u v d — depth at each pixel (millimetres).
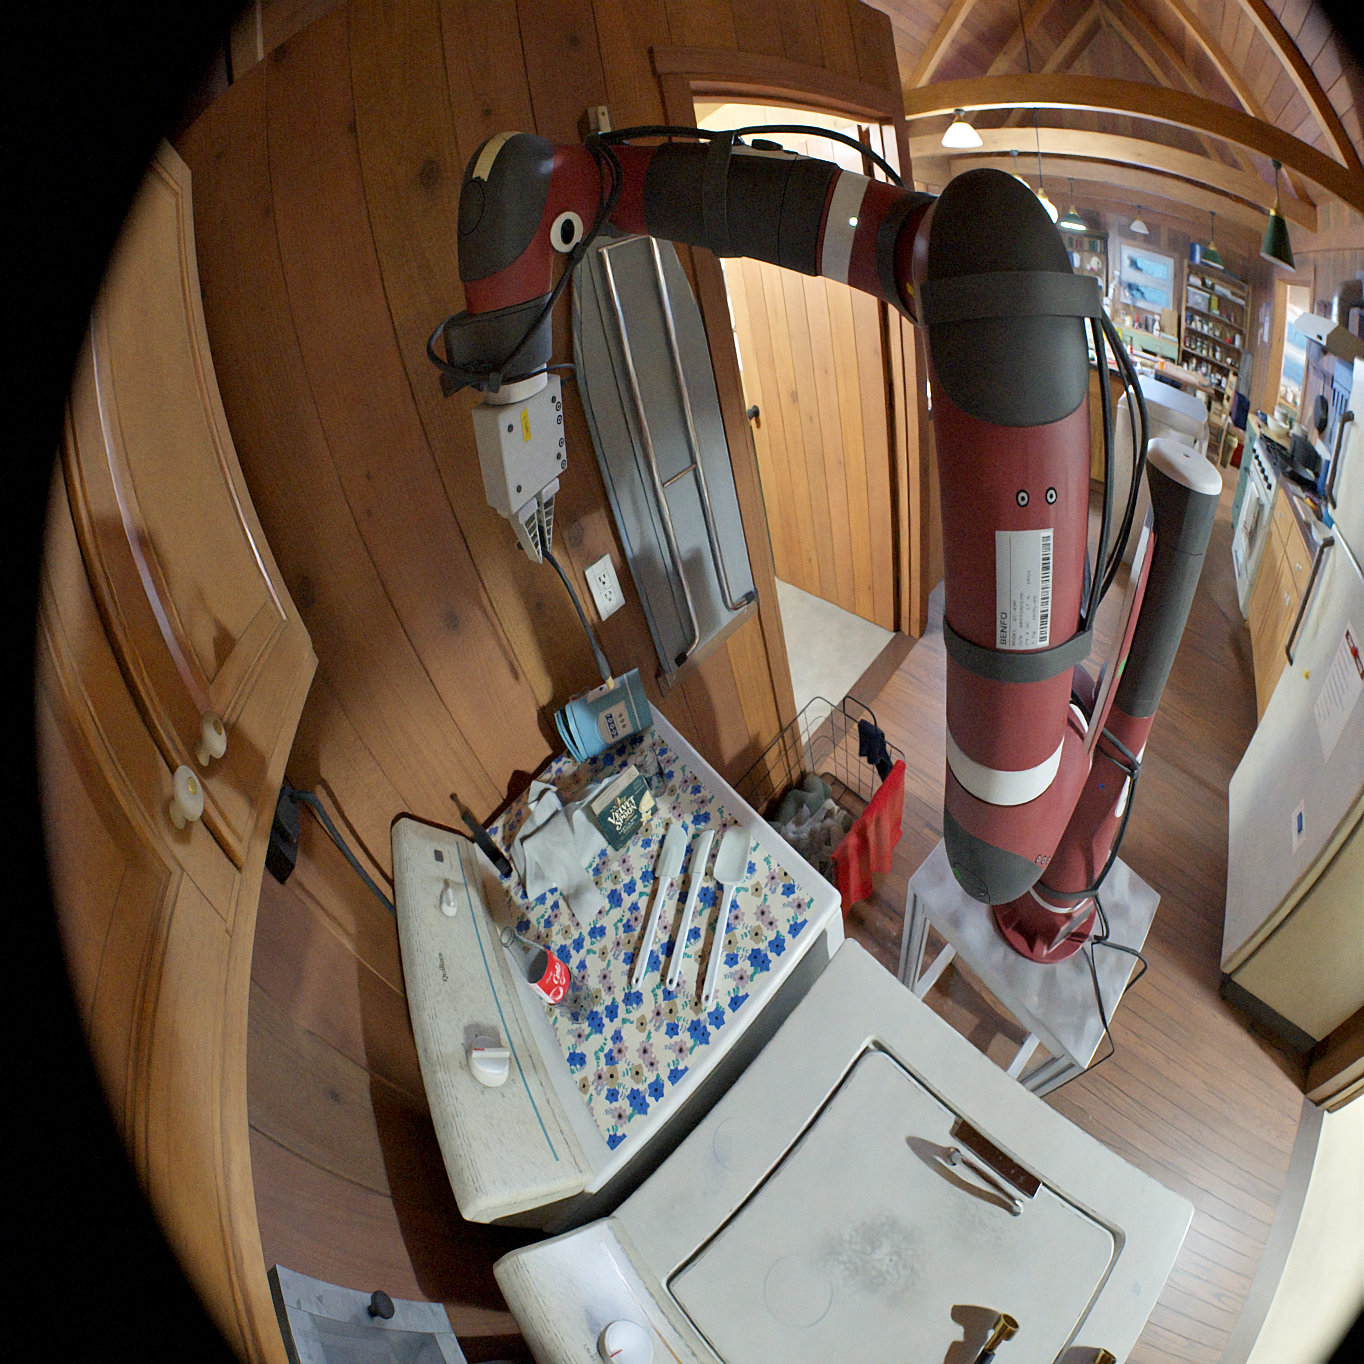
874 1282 325
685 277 851
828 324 1781
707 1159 459
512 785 979
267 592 293
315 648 531
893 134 1125
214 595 165
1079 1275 247
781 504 2639
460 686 817
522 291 267
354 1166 241
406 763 748
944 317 194
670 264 807
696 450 1005
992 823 334
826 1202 403
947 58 2618
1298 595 1061
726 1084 611
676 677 1262
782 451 2409
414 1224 274
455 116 377
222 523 186
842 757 2029
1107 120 3142
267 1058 188
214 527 169
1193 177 1452
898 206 264
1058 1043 506
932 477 2268
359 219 337
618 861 782
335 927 500
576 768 954
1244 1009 807
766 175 275
